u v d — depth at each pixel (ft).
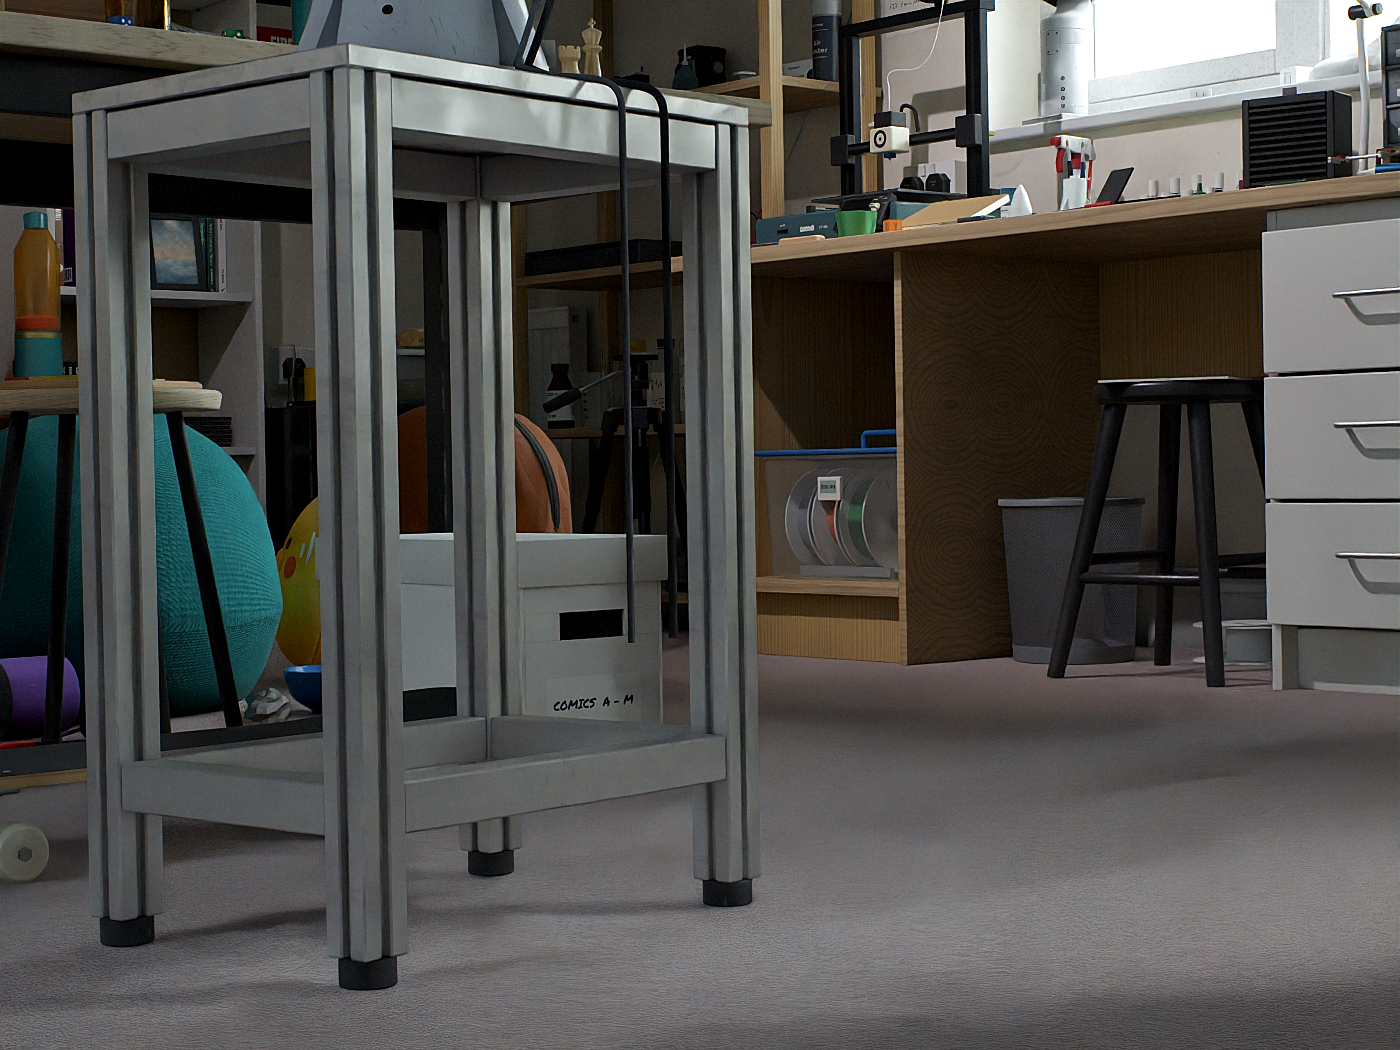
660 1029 5.049
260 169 6.335
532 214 20.063
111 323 5.972
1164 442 13.576
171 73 7.333
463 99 5.667
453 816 5.641
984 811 8.132
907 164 16.865
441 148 6.776
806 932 6.062
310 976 5.633
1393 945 5.772
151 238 17.831
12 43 6.871
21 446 9.804
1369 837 7.436
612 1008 5.253
